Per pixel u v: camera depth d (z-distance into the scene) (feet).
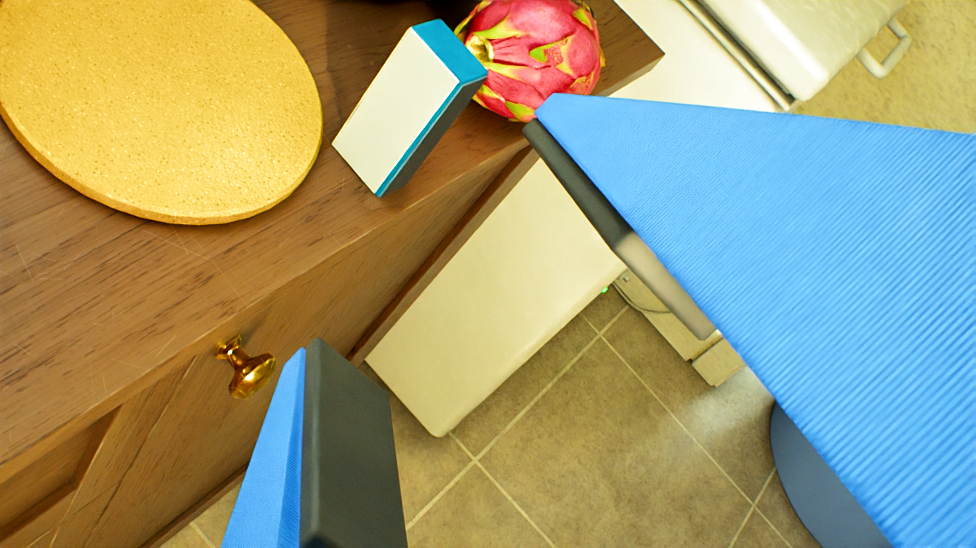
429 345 4.728
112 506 2.374
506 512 5.132
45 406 1.295
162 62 1.710
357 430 0.282
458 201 2.825
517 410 5.563
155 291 1.494
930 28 4.970
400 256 2.838
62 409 1.307
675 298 0.211
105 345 1.397
